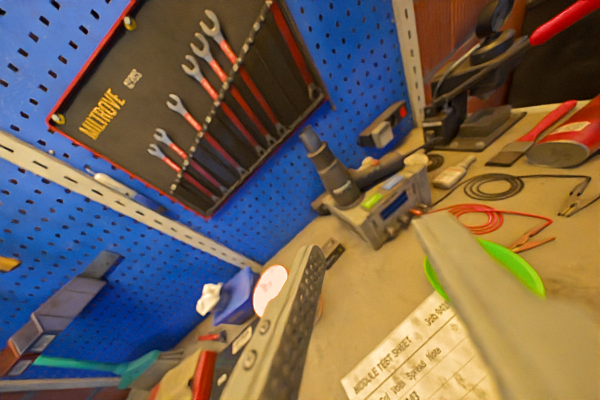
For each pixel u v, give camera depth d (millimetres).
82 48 290
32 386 606
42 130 321
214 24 324
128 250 531
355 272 416
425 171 328
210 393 475
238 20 332
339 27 394
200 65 346
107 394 866
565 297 209
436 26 505
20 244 397
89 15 276
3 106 292
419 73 505
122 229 455
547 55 579
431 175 445
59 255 436
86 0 268
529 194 291
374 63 459
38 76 289
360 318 345
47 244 415
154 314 644
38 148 330
